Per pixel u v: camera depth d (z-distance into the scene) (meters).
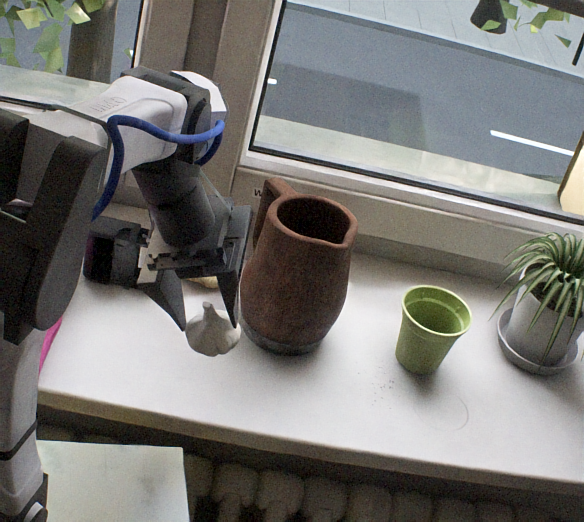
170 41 1.104
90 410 0.995
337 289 1.061
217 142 0.849
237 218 0.922
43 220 0.549
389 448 1.030
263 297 1.060
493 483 1.049
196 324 0.924
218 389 1.044
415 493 1.170
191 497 1.118
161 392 1.019
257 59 1.116
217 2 1.093
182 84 0.759
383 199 1.238
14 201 1.105
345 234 1.073
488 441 1.072
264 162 1.225
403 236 1.273
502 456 1.057
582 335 1.283
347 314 1.202
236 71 1.127
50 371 1.002
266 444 1.015
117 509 0.888
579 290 1.102
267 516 1.130
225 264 0.865
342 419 1.050
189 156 0.789
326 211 1.092
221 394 1.039
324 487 1.143
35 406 0.670
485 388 1.147
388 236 1.274
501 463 1.047
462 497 1.287
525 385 1.169
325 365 1.116
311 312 1.057
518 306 1.181
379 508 1.143
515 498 1.287
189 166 0.828
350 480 1.268
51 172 0.551
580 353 1.248
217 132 0.799
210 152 0.857
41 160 0.585
